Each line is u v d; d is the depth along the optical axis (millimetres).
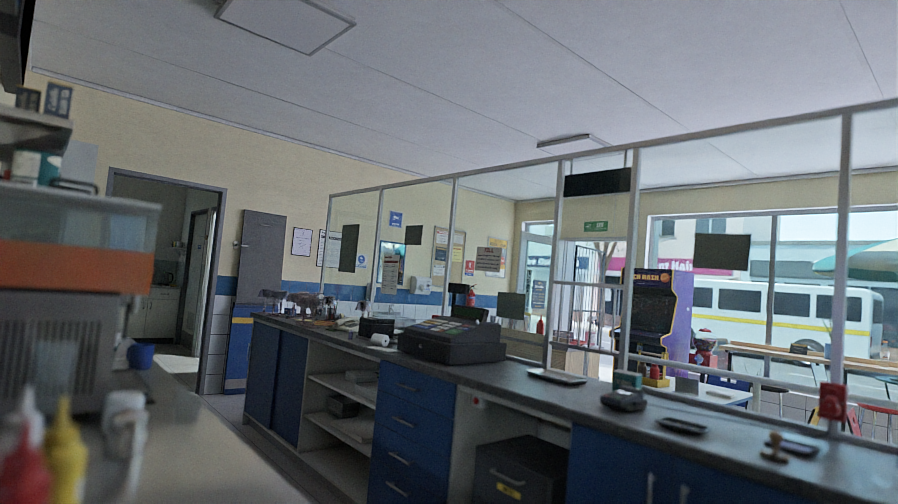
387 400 2463
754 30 2484
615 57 2893
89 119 4159
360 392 2819
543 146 4662
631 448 1480
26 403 767
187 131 4664
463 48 2951
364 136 5010
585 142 4416
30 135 1674
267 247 5134
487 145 4934
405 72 3369
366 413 3352
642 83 3207
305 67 3436
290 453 3385
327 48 3114
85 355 1246
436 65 3216
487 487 1977
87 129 4151
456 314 2680
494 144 4878
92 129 4174
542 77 3252
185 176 4660
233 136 4946
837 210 1635
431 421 2191
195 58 3453
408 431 2308
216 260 4854
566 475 1809
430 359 2375
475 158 5482
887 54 2595
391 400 2437
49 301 1196
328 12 2598
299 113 4461
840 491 1098
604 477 1536
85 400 1247
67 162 3244
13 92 2484
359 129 4785
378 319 2950
